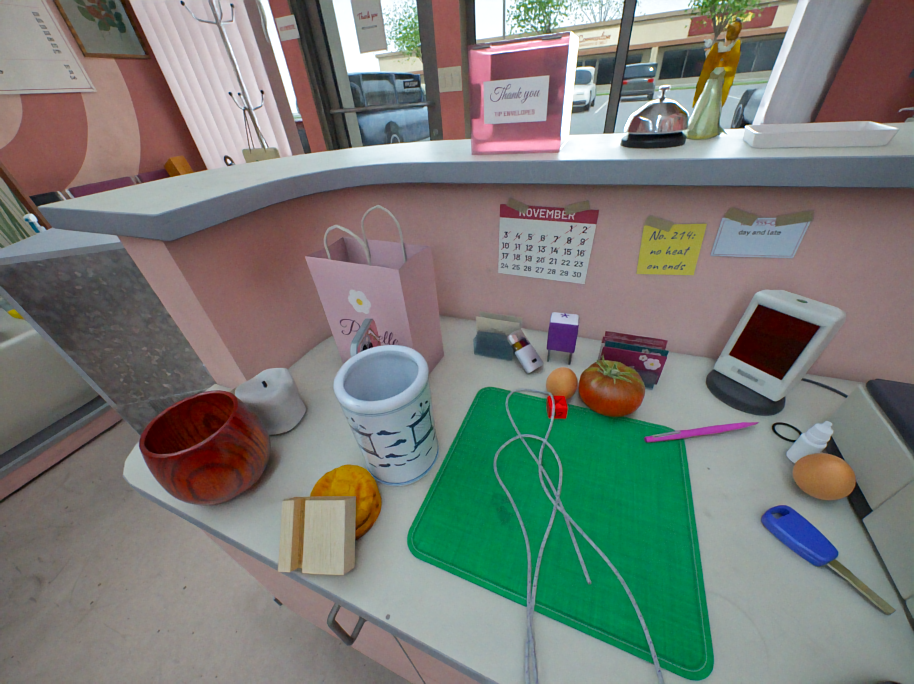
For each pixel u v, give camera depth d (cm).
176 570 106.7
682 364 55.0
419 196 59.0
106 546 114.4
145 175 269.6
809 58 138.6
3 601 103.3
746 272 47.0
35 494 132.7
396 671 73.4
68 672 88.7
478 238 59.4
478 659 28.4
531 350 55.8
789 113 150.1
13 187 146.0
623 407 43.9
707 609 29.7
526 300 62.9
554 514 36.6
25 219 141.3
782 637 28.1
